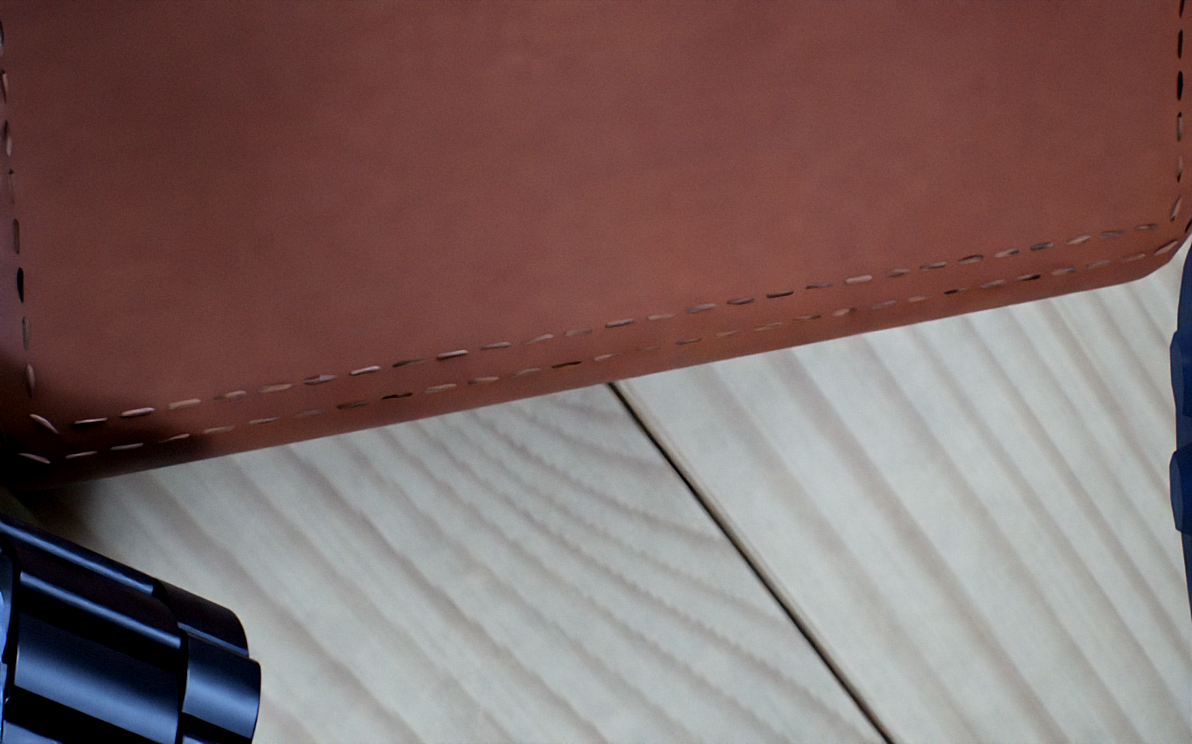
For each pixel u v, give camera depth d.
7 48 0.182
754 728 0.258
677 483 0.249
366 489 0.236
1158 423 0.269
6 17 0.181
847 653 0.261
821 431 0.254
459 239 0.199
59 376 0.189
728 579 0.253
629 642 0.250
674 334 0.208
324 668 0.239
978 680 0.268
